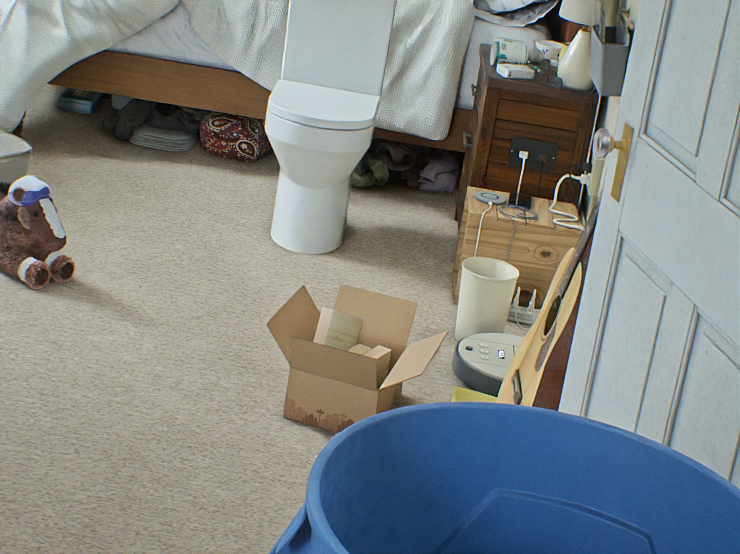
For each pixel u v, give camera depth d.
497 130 4.893
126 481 3.373
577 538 2.164
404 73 5.345
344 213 5.004
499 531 2.180
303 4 5.009
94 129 5.804
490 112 4.867
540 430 2.147
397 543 2.146
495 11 5.427
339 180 4.868
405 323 4.010
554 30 5.832
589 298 3.041
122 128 5.669
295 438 3.695
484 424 2.137
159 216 5.012
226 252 4.801
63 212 4.904
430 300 4.693
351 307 4.043
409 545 2.161
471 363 4.098
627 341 2.868
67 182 5.183
